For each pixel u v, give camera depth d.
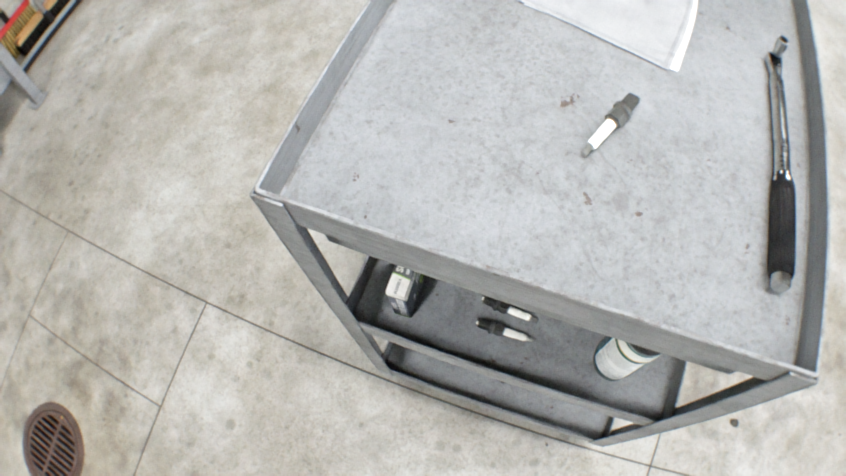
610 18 0.535
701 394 1.161
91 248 1.416
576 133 0.481
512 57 0.521
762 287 0.410
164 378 1.251
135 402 1.226
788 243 0.395
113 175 1.516
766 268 0.417
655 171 0.461
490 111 0.495
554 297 0.389
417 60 0.525
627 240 0.436
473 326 0.776
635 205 0.449
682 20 0.533
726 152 0.466
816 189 0.426
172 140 1.550
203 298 1.335
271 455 1.167
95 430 1.194
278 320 1.302
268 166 0.438
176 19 1.790
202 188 1.470
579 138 0.478
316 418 1.200
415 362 1.111
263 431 1.191
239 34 1.716
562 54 0.520
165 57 1.708
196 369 1.258
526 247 0.439
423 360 1.112
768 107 0.486
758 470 1.064
